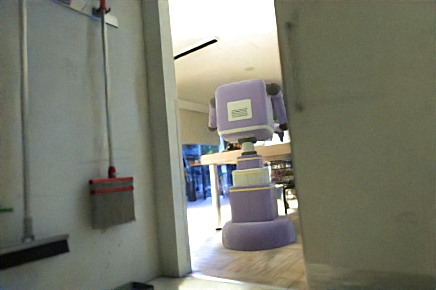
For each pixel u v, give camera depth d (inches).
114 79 63.72
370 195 40.84
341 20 43.76
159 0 70.56
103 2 60.88
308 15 46.72
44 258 45.08
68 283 50.24
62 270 49.74
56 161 51.39
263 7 142.01
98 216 53.33
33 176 48.08
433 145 36.87
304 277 56.67
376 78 40.82
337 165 43.51
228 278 60.20
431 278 36.58
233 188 86.74
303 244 46.12
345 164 42.86
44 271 47.49
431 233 36.74
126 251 60.32
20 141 47.23
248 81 88.83
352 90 42.59
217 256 77.50
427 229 36.98
